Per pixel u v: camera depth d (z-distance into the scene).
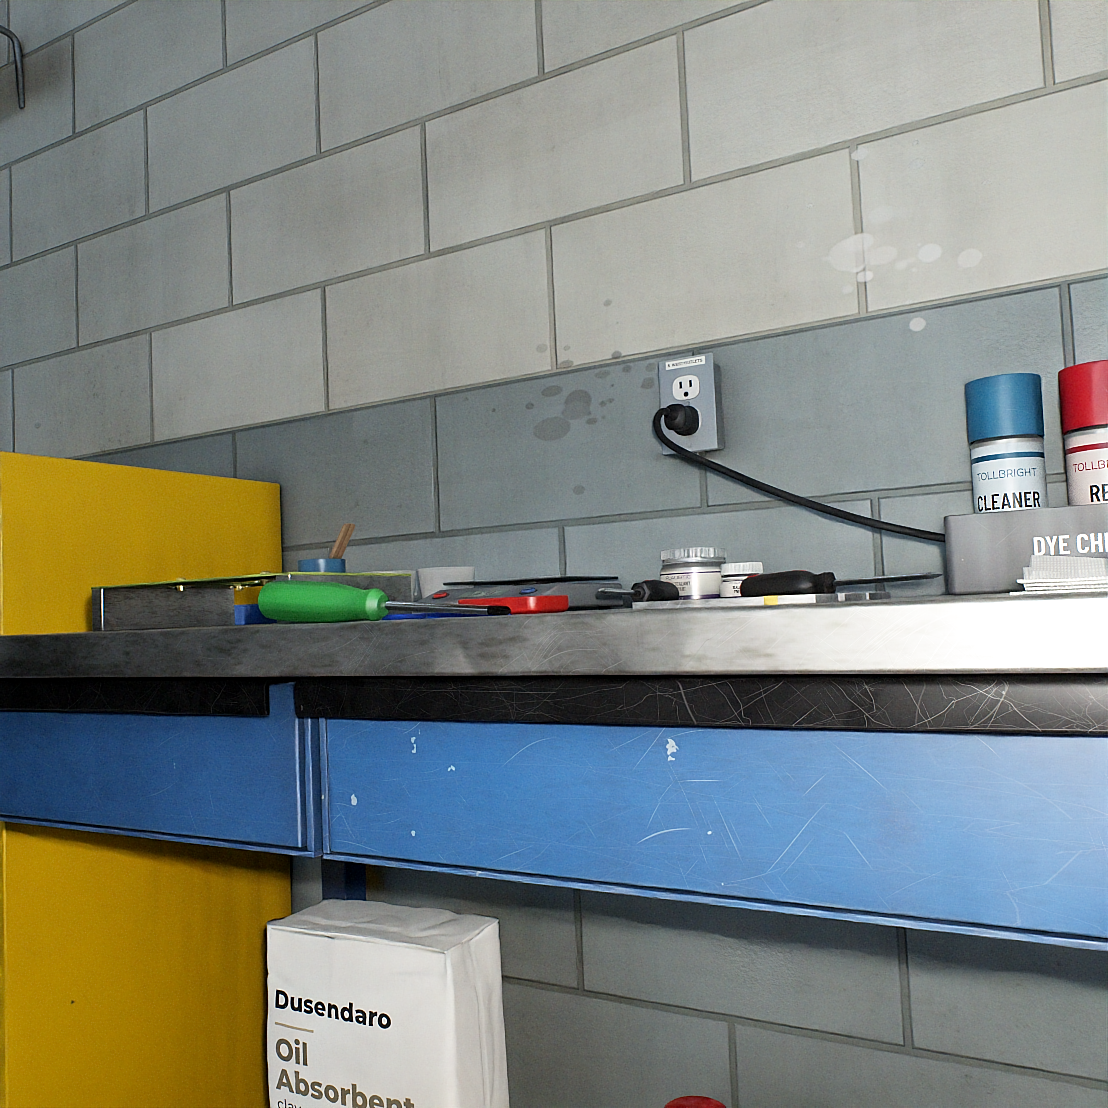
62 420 1.890
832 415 1.158
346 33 1.555
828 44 1.173
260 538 1.550
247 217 1.654
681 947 1.234
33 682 0.790
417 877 1.441
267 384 1.620
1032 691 0.431
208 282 1.697
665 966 1.244
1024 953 1.042
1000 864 0.461
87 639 0.724
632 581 1.281
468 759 0.612
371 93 1.526
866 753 0.493
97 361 1.842
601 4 1.328
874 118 1.144
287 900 1.549
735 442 1.217
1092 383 0.909
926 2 1.118
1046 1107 1.028
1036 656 0.412
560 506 1.338
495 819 0.601
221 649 0.654
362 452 1.515
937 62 1.111
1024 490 0.940
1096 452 0.907
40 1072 1.194
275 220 1.621
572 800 0.575
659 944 1.249
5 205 2.003
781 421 1.189
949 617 0.430
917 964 1.095
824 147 1.172
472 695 0.578
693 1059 1.222
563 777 0.578
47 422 1.913
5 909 1.172
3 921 1.171
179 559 1.416
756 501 1.201
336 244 1.553
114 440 1.811
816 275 1.172
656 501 1.268
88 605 1.289
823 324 1.167
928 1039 1.087
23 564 1.218
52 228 1.922
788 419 1.184
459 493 1.422
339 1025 1.043
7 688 0.806
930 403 1.104
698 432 1.192
